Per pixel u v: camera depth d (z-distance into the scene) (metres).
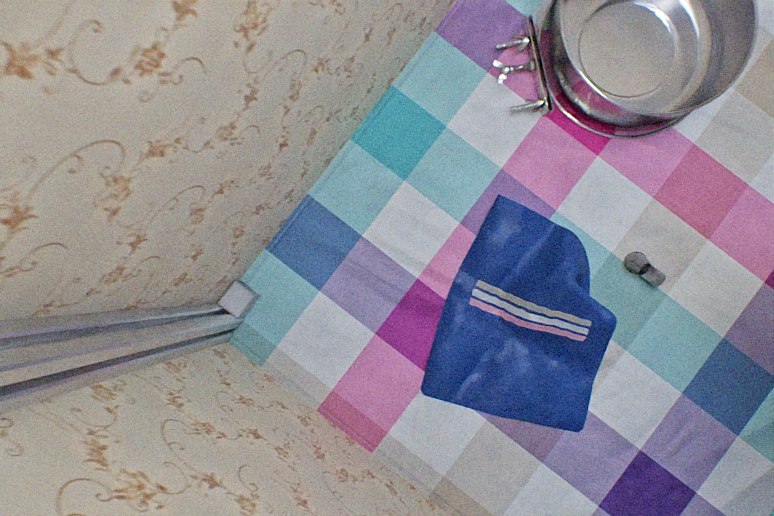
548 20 0.588
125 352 0.330
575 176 0.597
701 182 0.597
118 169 0.254
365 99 0.546
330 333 0.589
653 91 0.598
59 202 0.232
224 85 0.287
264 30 0.285
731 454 0.588
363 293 0.591
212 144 0.320
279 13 0.287
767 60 0.602
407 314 0.591
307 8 0.310
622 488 0.586
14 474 0.218
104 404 0.310
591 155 0.598
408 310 0.591
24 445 0.237
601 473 0.586
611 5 0.602
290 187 0.522
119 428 0.298
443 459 0.586
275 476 0.377
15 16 0.158
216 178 0.358
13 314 0.258
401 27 0.490
